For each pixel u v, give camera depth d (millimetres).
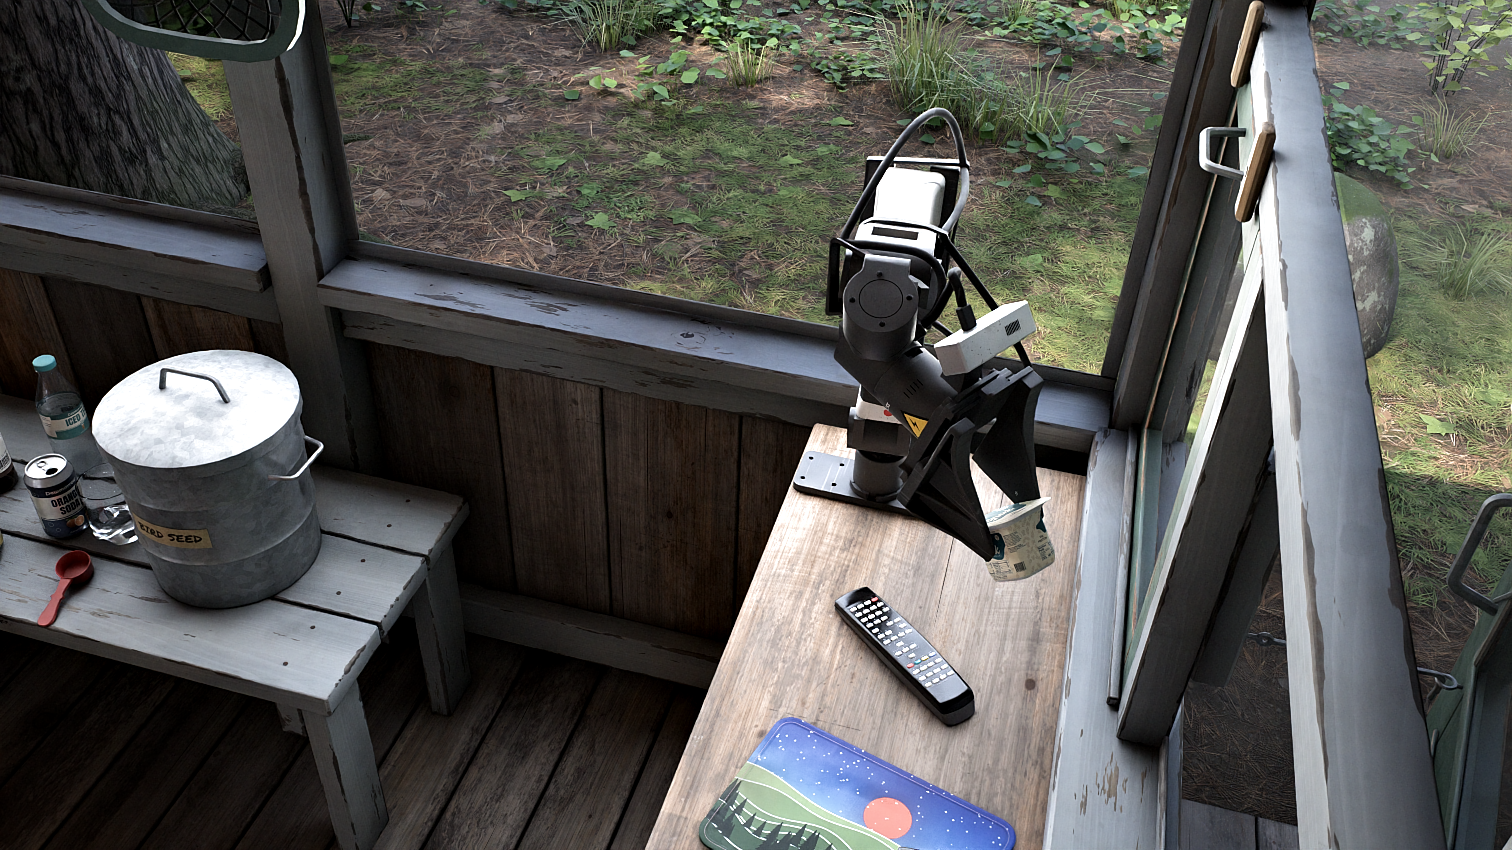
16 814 2044
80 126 3089
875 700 1341
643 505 2056
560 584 2222
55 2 2946
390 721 2212
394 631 2331
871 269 992
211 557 1769
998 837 1212
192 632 1801
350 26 4643
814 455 1638
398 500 2030
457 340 1898
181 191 3339
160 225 1968
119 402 1741
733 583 2105
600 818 2074
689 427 1934
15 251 2044
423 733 2195
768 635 1408
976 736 1309
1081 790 1207
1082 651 1344
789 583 1472
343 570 1905
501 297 1840
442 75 4333
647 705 2258
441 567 2063
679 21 4621
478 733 2198
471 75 4338
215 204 3409
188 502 1702
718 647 2180
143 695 2239
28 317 2195
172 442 1678
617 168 3845
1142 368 1587
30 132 3038
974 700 1346
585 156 3900
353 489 2047
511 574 2241
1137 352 1576
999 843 1207
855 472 1576
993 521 1023
